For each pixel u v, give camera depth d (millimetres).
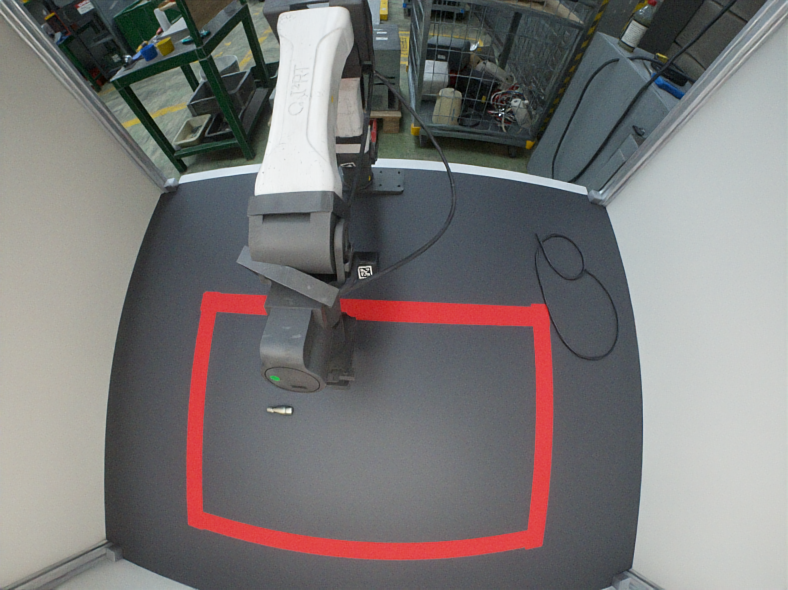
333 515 417
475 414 475
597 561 361
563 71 909
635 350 504
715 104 246
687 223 360
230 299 536
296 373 225
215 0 766
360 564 386
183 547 372
